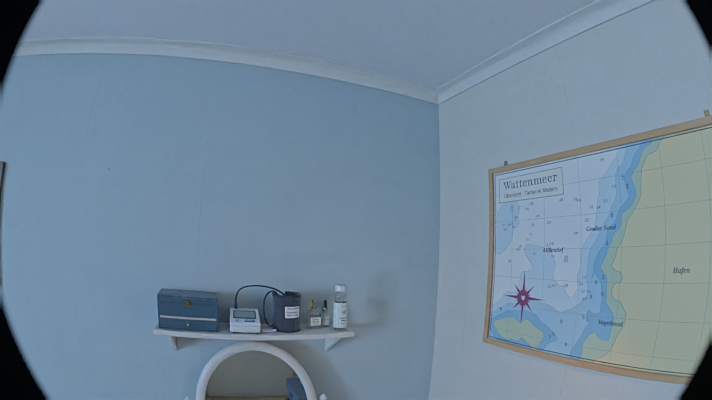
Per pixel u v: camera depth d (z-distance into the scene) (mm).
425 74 1418
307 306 1244
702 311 434
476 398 1139
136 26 929
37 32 727
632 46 671
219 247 1135
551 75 987
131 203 1008
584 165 858
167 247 1052
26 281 748
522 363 980
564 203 922
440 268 1500
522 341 992
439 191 1559
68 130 901
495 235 1195
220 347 1082
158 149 1071
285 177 1269
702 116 482
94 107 958
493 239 1196
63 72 886
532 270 1012
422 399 1405
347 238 1345
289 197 1267
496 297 1146
